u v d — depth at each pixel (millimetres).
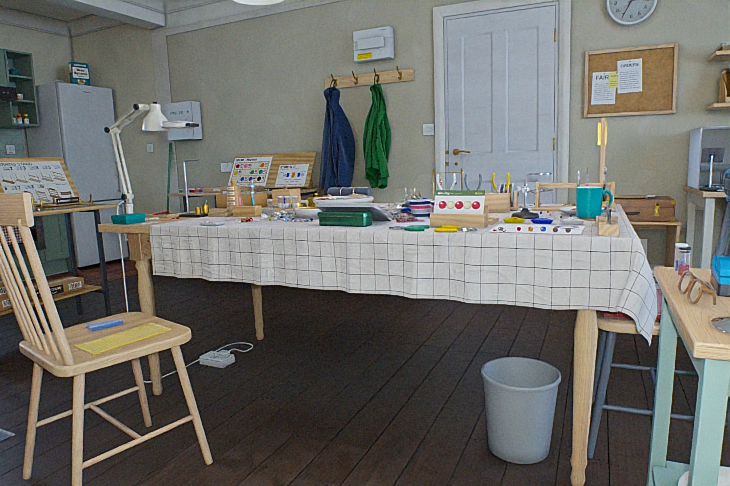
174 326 1570
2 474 1535
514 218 1530
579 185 1806
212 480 1502
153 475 1531
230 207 2120
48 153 4794
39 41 4996
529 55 3452
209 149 4739
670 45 3060
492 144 3647
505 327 2822
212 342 2733
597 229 1330
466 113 3699
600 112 3298
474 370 2254
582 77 3322
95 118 4948
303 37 4139
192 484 1483
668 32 3070
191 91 4721
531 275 1277
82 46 5251
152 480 1506
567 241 1225
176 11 4648
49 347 1402
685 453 1540
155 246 1822
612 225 1207
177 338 1470
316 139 4241
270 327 2965
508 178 1825
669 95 3114
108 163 5111
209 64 4583
